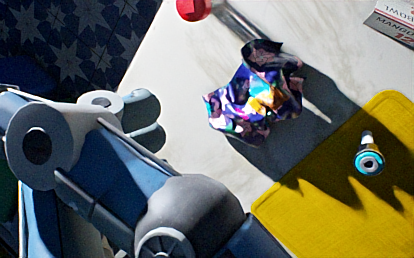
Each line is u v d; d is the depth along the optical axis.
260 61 0.375
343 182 0.433
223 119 0.449
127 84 0.525
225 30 0.426
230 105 0.421
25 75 1.528
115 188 0.097
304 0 0.375
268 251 0.089
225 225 0.088
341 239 0.466
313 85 0.406
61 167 0.099
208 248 0.084
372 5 0.349
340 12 0.364
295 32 0.391
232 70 0.442
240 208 0.099
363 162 0.329
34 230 0.115
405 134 0.380
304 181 0.456
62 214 0.115
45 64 1.623
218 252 0.084
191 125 0.503
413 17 0.310
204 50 0.448
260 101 0.395
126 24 1.345
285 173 0.467
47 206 0.121
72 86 1.602
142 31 1.326
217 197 0.093
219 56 0.442
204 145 0.507
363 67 0.375
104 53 1.447
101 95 0.178
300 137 0.438
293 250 0.508
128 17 1.329
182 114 0.502
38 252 0.107
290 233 0.498
